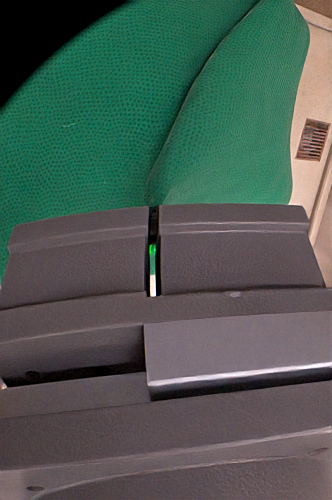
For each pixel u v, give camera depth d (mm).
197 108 120
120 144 128
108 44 89
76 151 119
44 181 116
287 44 148
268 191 202
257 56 133
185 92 130
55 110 97
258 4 117
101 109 111
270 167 191
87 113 109
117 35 88
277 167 198
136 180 148
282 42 143
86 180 133
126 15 82
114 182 143
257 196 198
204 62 129
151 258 140
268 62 143
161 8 91
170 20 98
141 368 51
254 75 139
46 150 107
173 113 133
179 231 54
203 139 127
